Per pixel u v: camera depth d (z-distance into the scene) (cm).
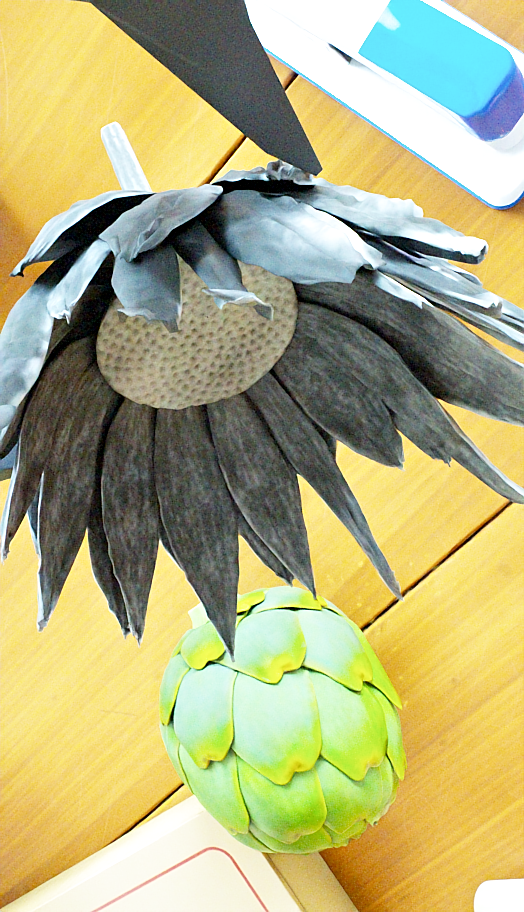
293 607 33.4
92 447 17.0
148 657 41.9
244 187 14.5
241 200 12.5
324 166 35.5
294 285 16.6
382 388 16.9
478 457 15.7
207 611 17.4
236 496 18.2
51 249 14.3
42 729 44.6
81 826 44.7
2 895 47.2
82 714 43.6
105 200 13.0
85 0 7.8
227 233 11.6
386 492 36.7
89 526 16.7
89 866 42.5
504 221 33.5
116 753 43.3
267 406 18.4
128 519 17.2
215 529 18.1
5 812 46.3
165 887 38.7
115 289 11.2
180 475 18.2
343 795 30.3
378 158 34.8
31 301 12.6
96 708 43.3
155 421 18.1
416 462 36.1
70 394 16.4
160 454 18.1
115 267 11.7
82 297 15.1
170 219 11.4
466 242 10.9
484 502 35.4
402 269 11.1
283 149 11.9
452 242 11.0
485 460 15.2
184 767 31.9
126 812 43.6
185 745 31.6
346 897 39.9
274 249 10.6
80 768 44.2
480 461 15.7
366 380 17.1
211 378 17.3
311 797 30.0
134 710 42.6
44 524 15.3
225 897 37.7
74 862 45.2
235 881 37.4
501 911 35.5
